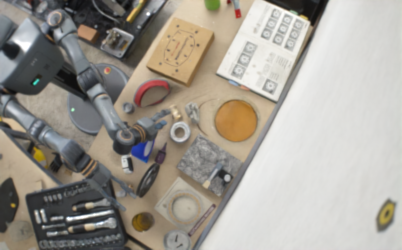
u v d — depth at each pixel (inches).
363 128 5.81
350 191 4.85
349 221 4.18
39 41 38.39
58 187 44.16
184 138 44.66
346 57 11.36
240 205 23.03
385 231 2.91
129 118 46.83
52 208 44.25
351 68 9.58
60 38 39.87
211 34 45.18
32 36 37.55
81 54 40.54
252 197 18.81
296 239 6.23
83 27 78.06
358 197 4.36
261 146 39.58
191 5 49.33
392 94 4.84
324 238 4.76
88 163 31.48
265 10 46.98
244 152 44.21
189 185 44.07
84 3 82.98
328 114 10.11
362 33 9.88
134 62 86.74
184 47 45.22
